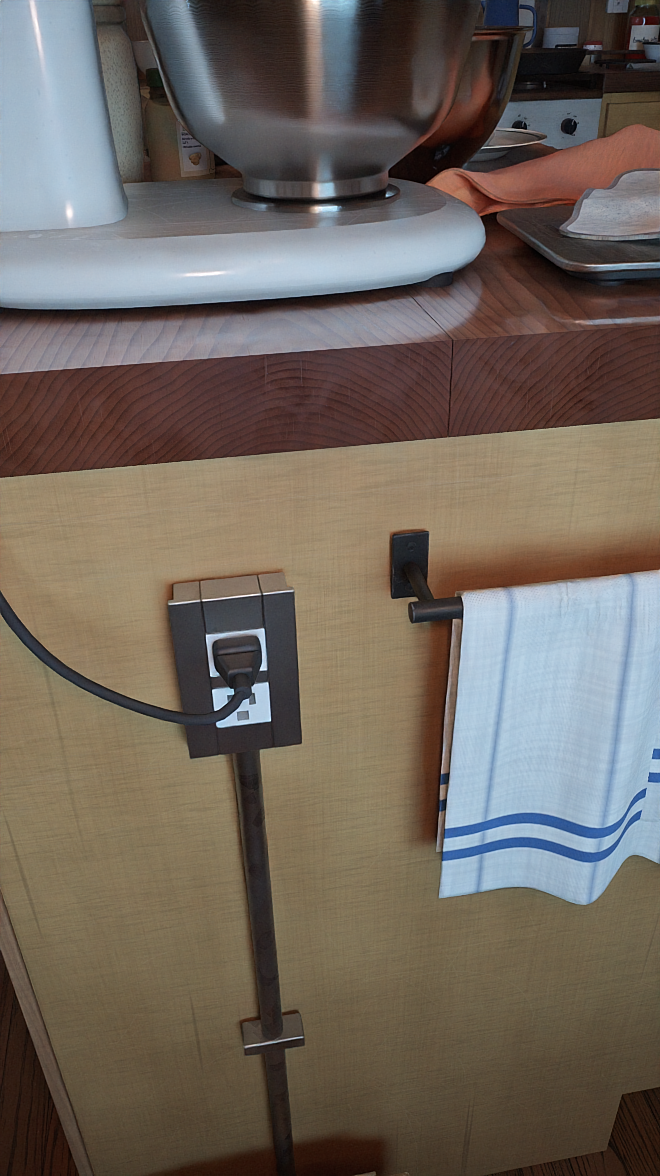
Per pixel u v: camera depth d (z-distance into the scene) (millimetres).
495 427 472
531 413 471
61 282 474
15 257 478
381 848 667
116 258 475
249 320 478
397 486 509
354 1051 804
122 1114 793
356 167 530
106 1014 715
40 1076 1077
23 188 504
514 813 588
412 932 727
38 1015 698
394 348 439
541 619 500
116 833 613
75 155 502
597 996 825
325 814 638
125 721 563
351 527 518
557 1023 838
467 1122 907
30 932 650
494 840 598
